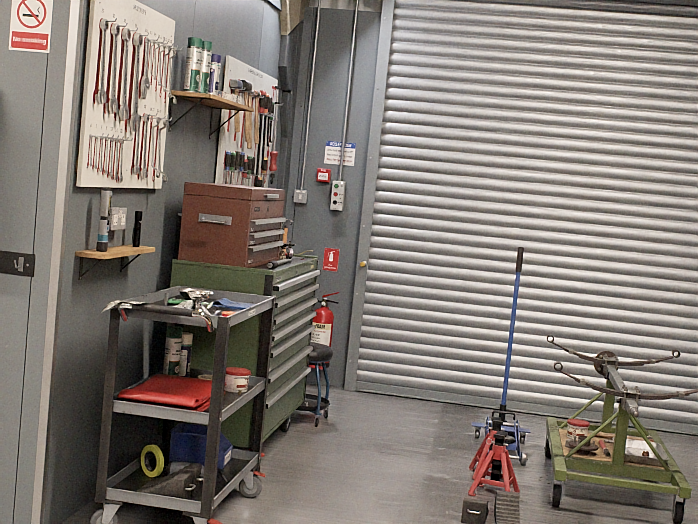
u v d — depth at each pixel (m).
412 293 6.588
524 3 6.374
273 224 4.891
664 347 6.360
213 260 4.452
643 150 6.303
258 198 4.535
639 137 6.302
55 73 3.464
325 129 6.664
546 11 6.342
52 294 3.514
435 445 5.470
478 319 6.533
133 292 4.246
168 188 4.536
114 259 3.999
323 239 6.712
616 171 6.337
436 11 6.450
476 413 6.368
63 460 3.725
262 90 5.806
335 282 6.718
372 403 6.357
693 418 6.358
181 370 4.225
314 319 6.596
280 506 4.212
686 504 4.830
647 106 6.285
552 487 4.572
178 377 4.063
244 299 4.270
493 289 6.503
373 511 4.267
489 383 6.547
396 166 6.554
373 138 6.545
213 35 4.937
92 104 3.560
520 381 6.518
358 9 6.672
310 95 6.631
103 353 3.994
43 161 3.491
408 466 5.007
